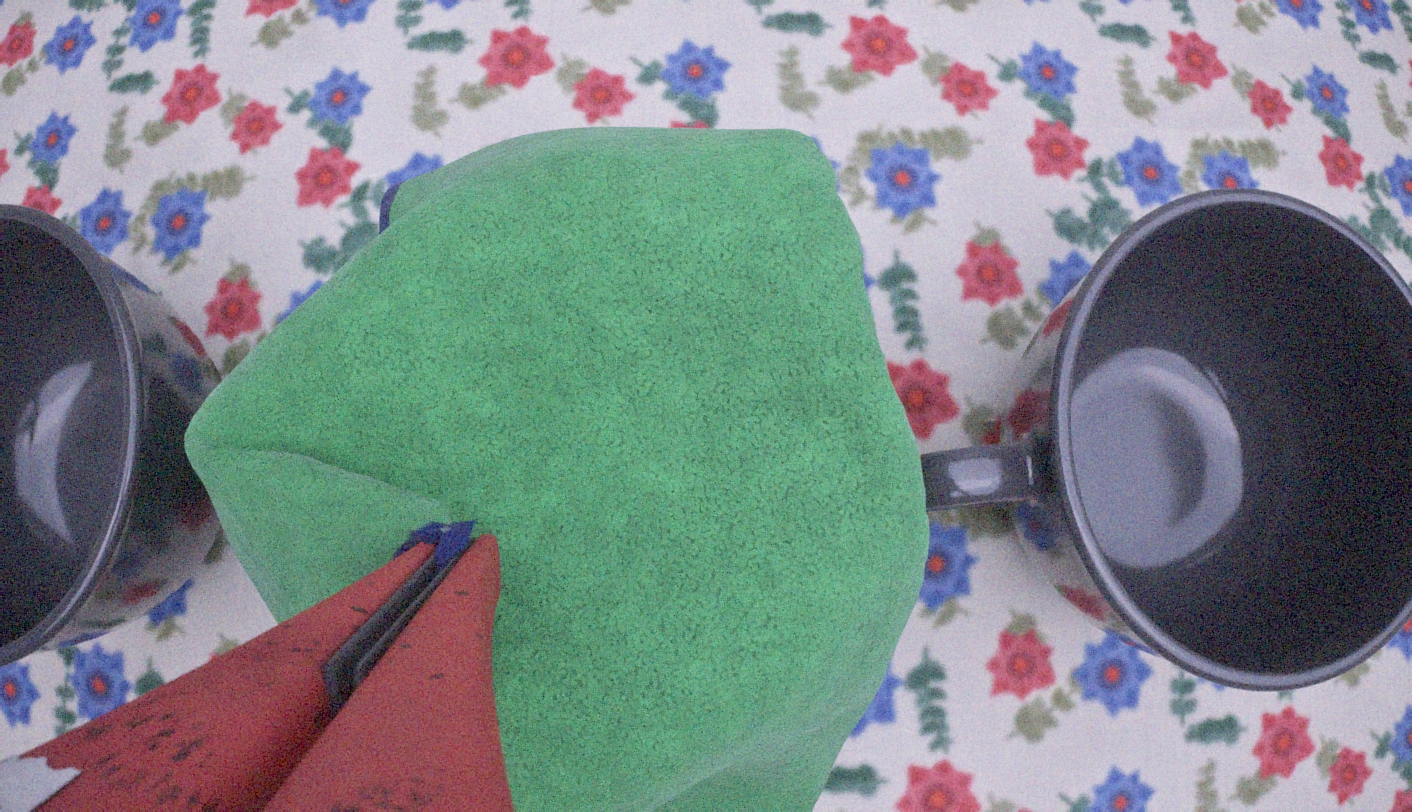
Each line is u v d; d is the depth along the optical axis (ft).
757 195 0.565
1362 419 0.696
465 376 0.581
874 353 0.533
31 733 0.777
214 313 0.860
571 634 0.549
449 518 0.490
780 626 0.540
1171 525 0.822
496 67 0.912
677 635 0.543
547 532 0.579
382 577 0.414
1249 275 0.728
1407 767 0.799
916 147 0.905
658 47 0.919
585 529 0.576
